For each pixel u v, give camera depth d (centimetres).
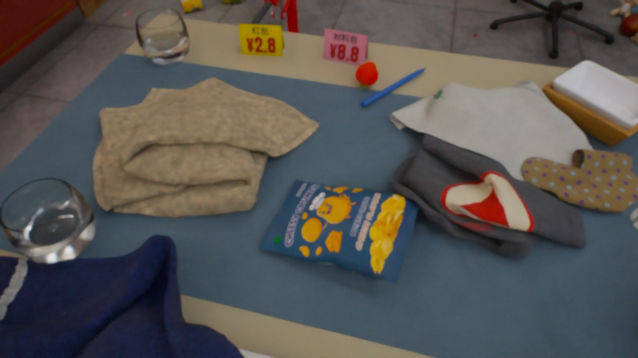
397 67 70.2
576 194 49.8
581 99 57.1
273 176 54.7
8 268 46.1
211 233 49.1
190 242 48.4
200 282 45.1
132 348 36.4
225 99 62.8
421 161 52.4
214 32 77.8
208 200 49.4
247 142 52.8
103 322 39.6
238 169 49.7
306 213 48.4
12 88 192.6
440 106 59.4
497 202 46.0
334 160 56.5
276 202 52.0
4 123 177.1
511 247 45.4
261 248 47.0
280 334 41.6
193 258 47.0
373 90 66.1
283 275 45.6
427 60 71.4
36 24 201.5
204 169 49.5
